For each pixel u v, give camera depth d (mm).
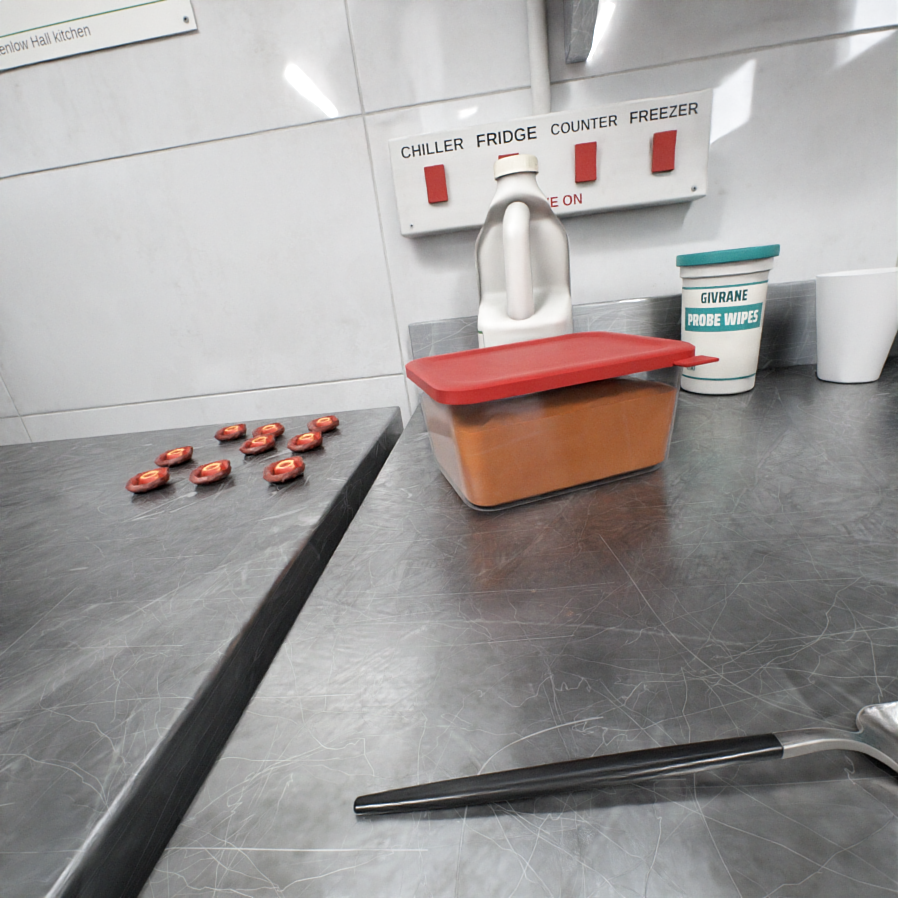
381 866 126
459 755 153
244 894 124
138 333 637
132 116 541
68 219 589
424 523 306
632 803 133
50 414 694
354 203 557
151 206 576
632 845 124
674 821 128
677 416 443
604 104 502
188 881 128
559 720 161
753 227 533
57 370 666
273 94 522
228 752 164
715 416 430
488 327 437
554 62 492
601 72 492
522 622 209
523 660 188
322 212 564
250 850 134
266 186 558
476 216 521
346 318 608
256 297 607
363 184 549
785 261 543
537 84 480
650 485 317
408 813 138
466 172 505
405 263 578
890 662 166
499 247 457
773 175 513
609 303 558
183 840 138
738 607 201
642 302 555
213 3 496
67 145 558
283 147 541
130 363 654
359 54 503
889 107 483
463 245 565
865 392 444
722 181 519
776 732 136
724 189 522
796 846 119
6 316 643
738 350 466
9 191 582
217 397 662
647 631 195
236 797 149
